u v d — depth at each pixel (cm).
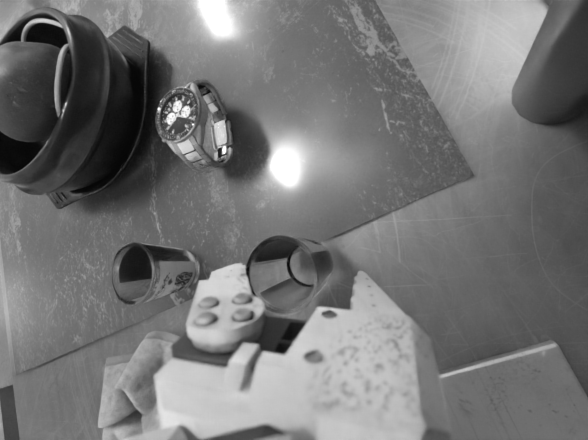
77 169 28.5
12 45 24.4
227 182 29.1
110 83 27.9
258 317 8.6
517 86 19.0
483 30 21.7
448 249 21.2
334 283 24.2
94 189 33.8
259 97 28.6
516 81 19.2
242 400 6.9
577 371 17.8
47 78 24.9
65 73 26.0
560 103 16.8
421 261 21.8
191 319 8.6
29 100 24.8
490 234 20.3
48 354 37.4
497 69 21.1
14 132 26.3
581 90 15.1
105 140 29.1
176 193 31.5
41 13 29.3
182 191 31.2
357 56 25.1
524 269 19.4
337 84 25.6
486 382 18.7
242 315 8.5
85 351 35.0
